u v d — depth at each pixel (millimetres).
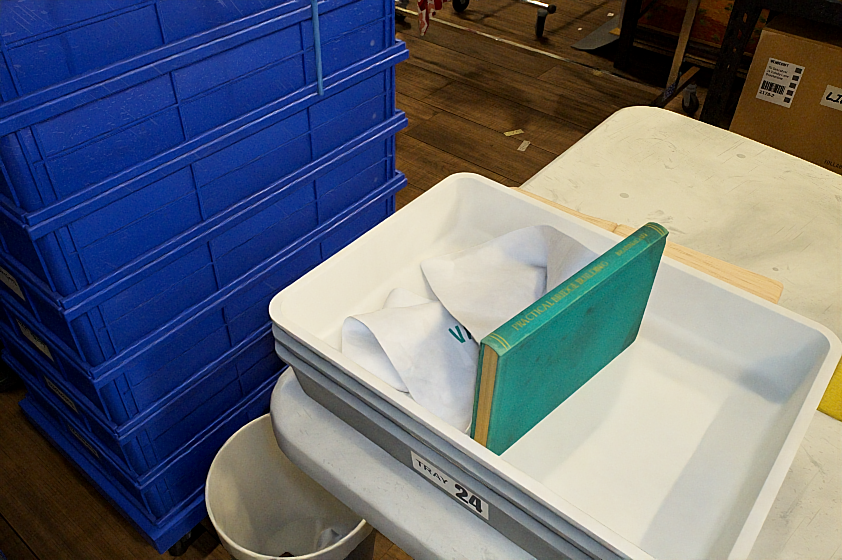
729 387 571
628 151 939
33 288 838
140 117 788
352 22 992
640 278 538
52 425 1265
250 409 1195
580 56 2973
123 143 786
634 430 537
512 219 688
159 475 1060
